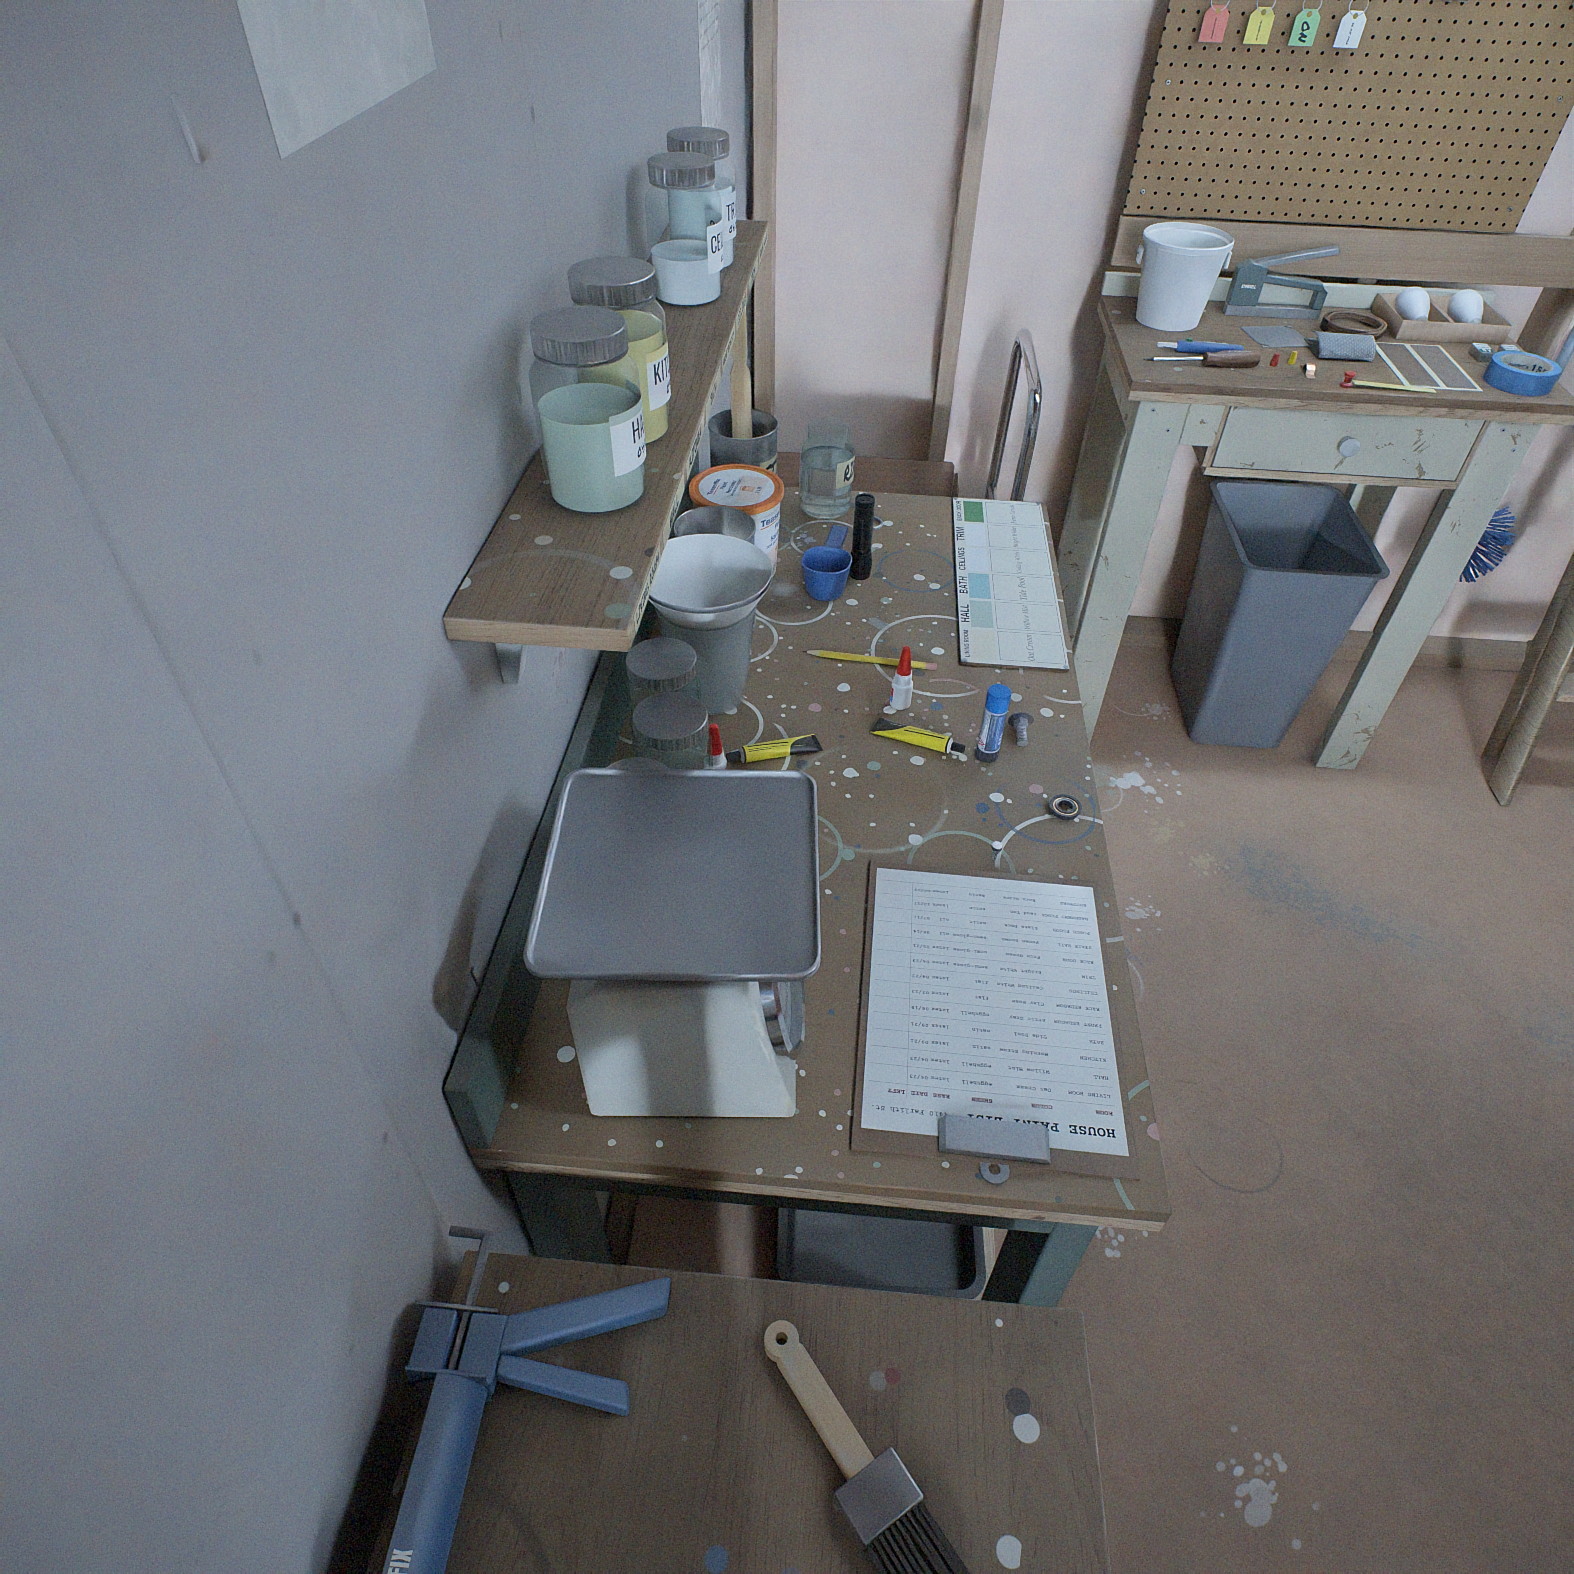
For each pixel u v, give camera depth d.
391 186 0.591
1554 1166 1.712
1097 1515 0.680
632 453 0.780
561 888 0.742
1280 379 1.815
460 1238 0.842
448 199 0.669
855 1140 0.840
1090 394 2.367
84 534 0.377
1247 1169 1.696
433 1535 0.626
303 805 0.545
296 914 0.546
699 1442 0.705
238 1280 0.517
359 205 0.556
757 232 1.318
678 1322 0.760
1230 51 1.822
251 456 0.476
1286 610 2.155
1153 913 2.080
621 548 0.770
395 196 0.596
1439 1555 1.328
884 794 1.133
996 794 1.137
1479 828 2.272
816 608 1.386
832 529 1.437
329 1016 0.591
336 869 0.586
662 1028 0.756
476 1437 0.682
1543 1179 1.695
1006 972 0.961
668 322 1.093
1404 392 1.787
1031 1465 0.700
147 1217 0.442
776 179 2.119
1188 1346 1.501
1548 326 2.108
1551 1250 1.612
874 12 1.914
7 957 0.357
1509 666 2.672
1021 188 2.092
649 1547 0.663
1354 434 1.862
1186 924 2.062
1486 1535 1.345
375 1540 0.715
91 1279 0.411
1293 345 1.924
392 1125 0.691
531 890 0.908
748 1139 0.842
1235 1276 1.573
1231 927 2.059
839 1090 0.875
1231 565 2.198
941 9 1.903
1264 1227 1.628
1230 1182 1.680
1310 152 1.915
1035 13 1.895
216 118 0.433
